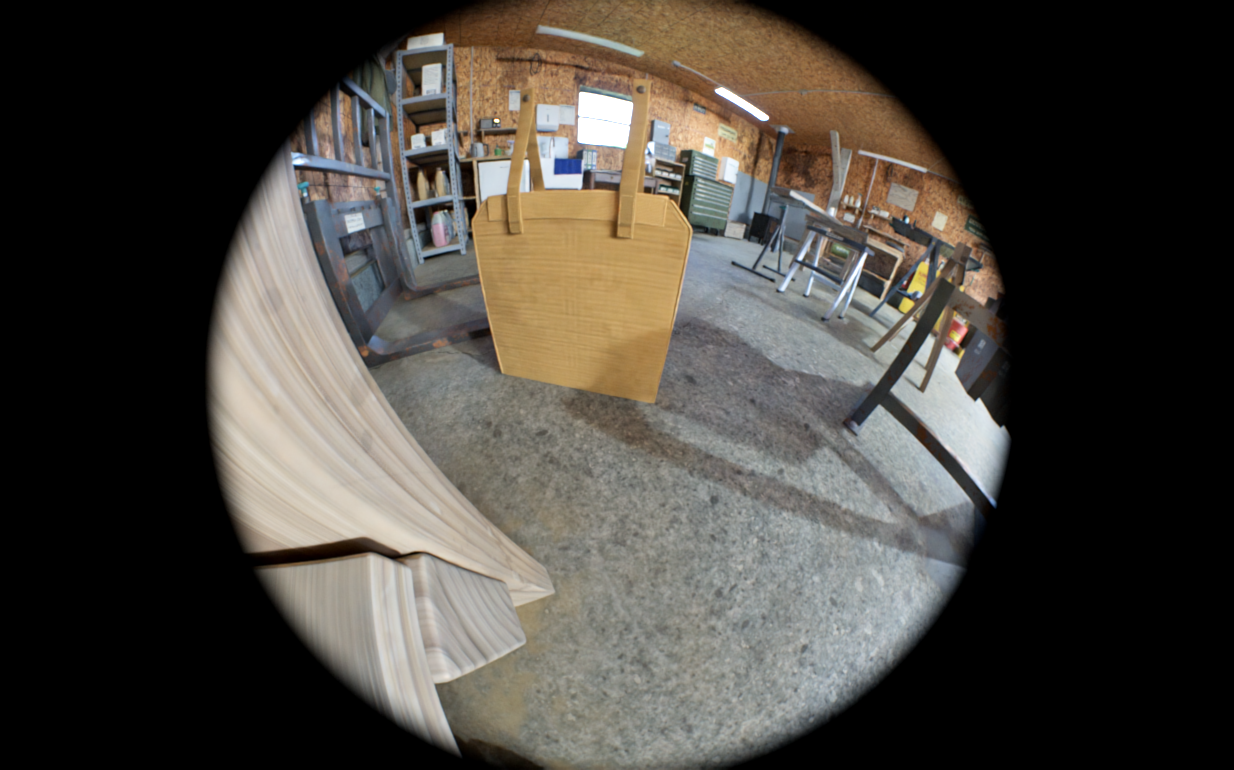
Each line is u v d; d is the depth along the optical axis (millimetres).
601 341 462
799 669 150
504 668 170
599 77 1885
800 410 552
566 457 428
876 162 1907
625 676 178
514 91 1698
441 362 611
